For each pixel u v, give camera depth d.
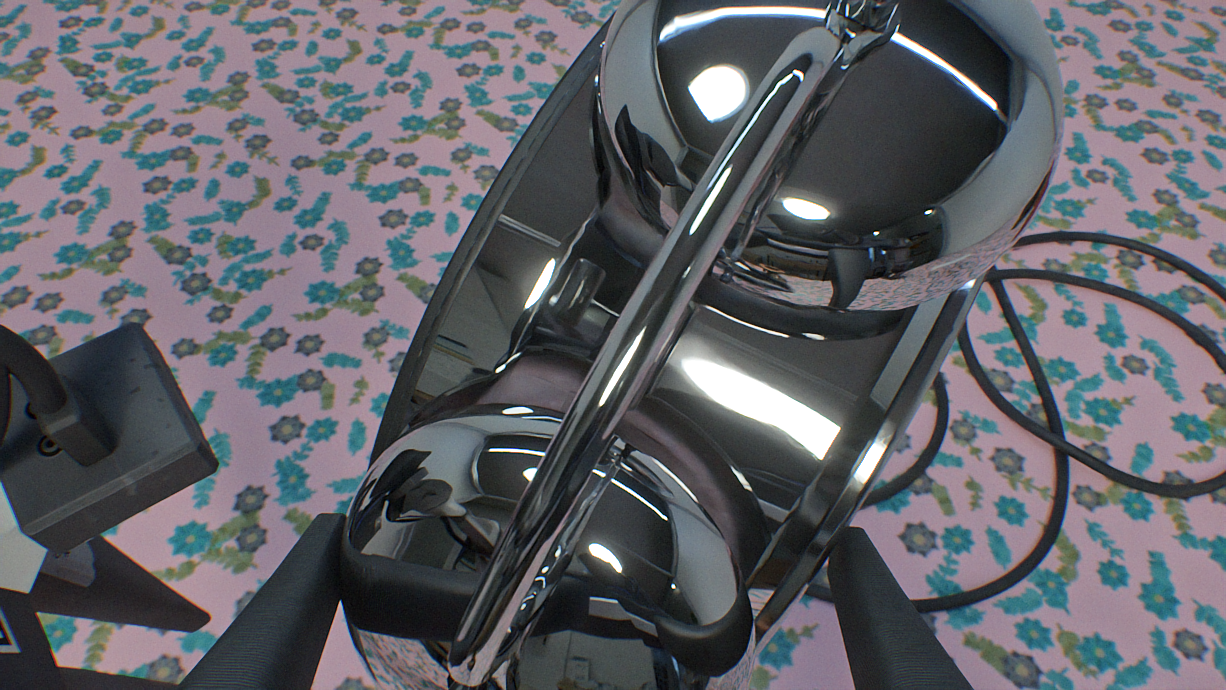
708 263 0.064
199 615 0.338
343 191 0.558
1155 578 0.404
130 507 0.191
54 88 0.621
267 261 0.521
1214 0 0.703
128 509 0.191
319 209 0.548
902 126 0.087
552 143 0.105
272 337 0.486
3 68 0.635
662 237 0.095
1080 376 0.474
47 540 0.182
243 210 0.547
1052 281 0.511
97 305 0.499
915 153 0.087
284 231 0.536
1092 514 0.424
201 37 0.660
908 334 0.107
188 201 0.551
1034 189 0.092
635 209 0.106
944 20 0.091
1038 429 0.441
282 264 0.519
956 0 0.092
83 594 0.276
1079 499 0.428
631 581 0.090
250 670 0.090
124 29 0.666
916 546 0.413
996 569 0.406
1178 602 0.397
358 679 0.373
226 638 0.094
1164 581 0.403
